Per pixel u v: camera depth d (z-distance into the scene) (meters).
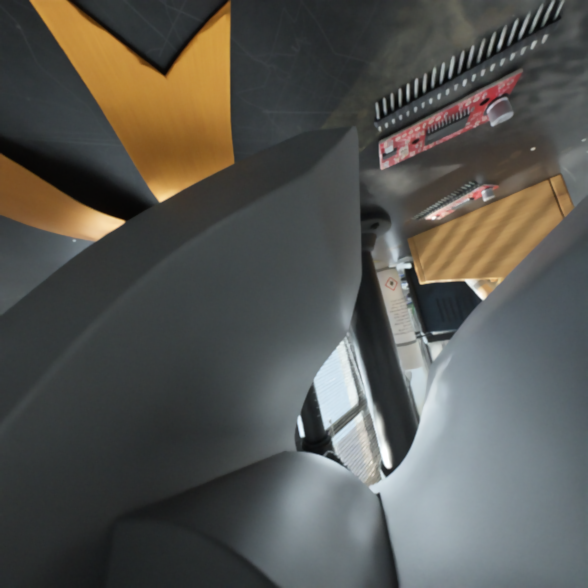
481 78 0.074
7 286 0.145
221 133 0.069
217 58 0.052
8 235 0.097
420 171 0.123
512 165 0.141
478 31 0.060
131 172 0.079
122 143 0.063
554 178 0.174
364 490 0.052
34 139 0.061
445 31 0.058
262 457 0.054
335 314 0.068
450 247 0.231
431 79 0.070
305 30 0.051
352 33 0.054
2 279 0.135
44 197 0.072
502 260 0.202
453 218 0.225
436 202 0.173
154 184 0.075
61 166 0.071
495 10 0.056
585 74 0.083
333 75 0.062
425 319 0.467
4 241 0.100
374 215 0.163
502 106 0.081
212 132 0.068
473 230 0.215
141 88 0.054
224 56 0.052
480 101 0.081
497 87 0.077
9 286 0.146
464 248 0.222
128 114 0.058
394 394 0.167
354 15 0.051
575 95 0.092
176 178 0.076
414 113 0.082
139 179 0.083
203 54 0.051
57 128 0.060
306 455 0.061
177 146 0.068
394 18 0.053
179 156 0.070
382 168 0.109
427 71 0.068
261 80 0.059
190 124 0.064
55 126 0.059
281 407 0.065
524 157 0.134
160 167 0.071
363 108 0.075
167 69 0.053
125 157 0.073
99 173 0.076
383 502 0.052
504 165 0.138
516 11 0.057
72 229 0.088
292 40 0.053
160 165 0.071
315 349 0.072
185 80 0.055
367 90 0.069
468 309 0.413
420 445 0.062
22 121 0.056
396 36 0.057
